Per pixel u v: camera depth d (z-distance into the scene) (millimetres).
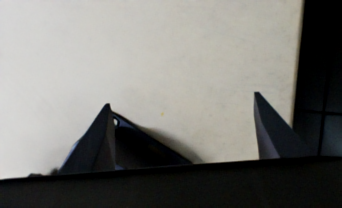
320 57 1186
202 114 384
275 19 357
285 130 164
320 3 1157
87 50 389
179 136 392
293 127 1238
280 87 368
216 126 385
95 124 175
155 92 387
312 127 1230
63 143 412
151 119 393
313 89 1207
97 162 163
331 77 1192
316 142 1237
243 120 380
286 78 366
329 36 1171
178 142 394
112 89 393
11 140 420
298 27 356
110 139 179
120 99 394
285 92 369
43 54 396
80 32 386
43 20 389
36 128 413
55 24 388
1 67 406
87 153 164
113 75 390
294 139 160
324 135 1229
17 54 400
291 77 365
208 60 373
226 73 373
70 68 395
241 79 372
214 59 372
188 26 370
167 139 395
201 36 370
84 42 388
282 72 365
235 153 387
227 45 368
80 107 402
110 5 377
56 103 405
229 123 382
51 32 391
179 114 388
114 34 382
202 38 370
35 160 421
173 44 375
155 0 370
